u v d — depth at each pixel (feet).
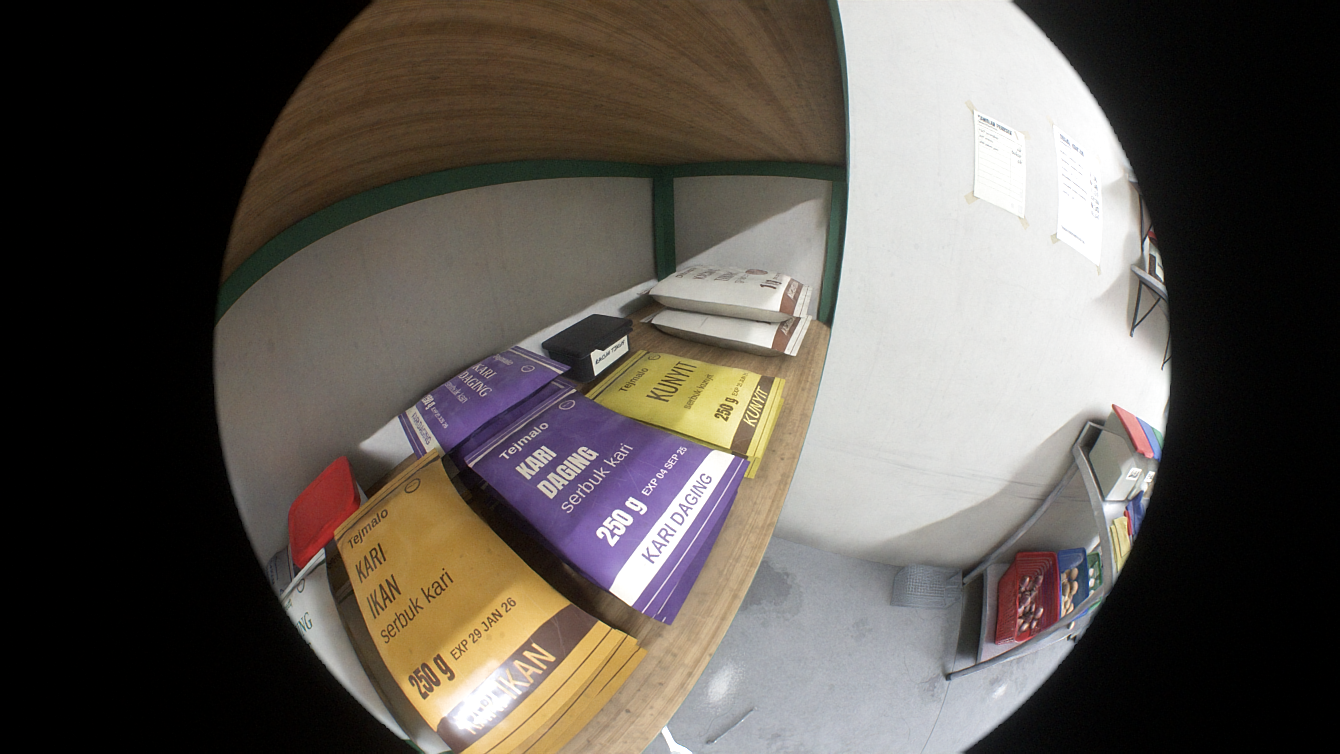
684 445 0.745
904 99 1.129
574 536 0.508
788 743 1.019
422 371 1.008
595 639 0.293
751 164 1.841
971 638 1.347
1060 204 0.693
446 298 1.063
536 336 1.619
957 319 1.641
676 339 1.893
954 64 0.708
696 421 0.966
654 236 2.421
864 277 1.911
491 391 0.930
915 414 2.111
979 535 2.084
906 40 0.805
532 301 1.537
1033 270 1.102
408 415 0.830
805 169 1.691
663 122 0.872
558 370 1.141
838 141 0.948
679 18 0.240
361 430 0.711
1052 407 1.257
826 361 2.347
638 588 0.446
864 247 1.816
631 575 0.464
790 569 3.256
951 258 1.499
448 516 0.405
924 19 0.565
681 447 0.735
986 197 1.138
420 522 0.367
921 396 2.026
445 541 0.351
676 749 1.068
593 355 1.441
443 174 0.809
